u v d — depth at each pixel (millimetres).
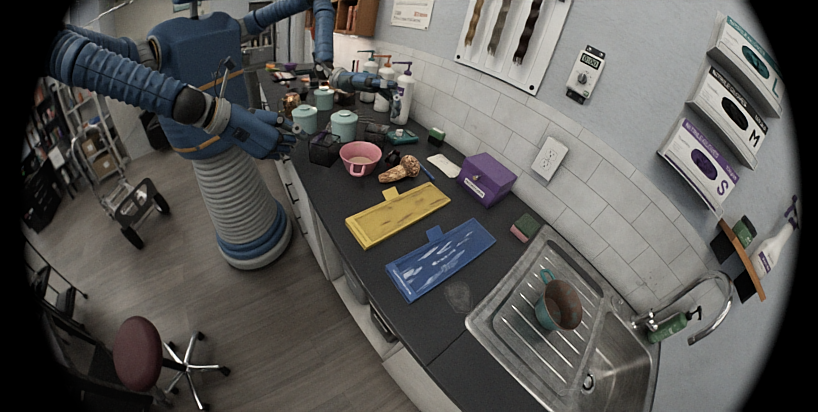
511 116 647
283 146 521
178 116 242
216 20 458
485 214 626
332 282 1152
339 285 1145
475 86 707
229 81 645
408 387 634
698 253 236
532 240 583
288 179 1089
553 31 415
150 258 855
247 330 881
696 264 240
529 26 430
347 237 473
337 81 694
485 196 632
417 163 640
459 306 403
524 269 497
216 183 776
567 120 505
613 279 492
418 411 796
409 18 796
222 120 331
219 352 721
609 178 452
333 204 534
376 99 994
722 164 140
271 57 3554
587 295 465
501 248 539
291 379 779
